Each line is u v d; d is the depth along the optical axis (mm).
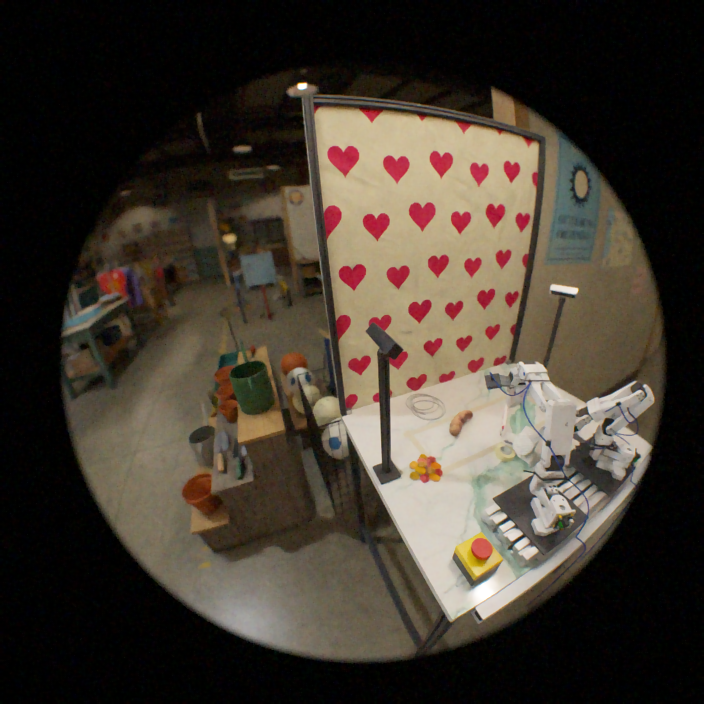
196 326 4857
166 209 9058
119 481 1723
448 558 514
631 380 2434
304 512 1443
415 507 628
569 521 449
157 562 1221
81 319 2743
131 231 8825
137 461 1916
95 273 7673
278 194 10453
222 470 1199
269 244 11155
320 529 1444
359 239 723
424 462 717
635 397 496
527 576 457
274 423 1149
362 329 848
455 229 819
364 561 1276
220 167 9198
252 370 1282
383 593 1134
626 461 551
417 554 528
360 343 868
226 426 1504
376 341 522
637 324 1934
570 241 1135
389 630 985
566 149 907
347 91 5325
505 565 484
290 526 1451
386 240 753
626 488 578
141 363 3566
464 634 923
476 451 768
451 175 736
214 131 5695
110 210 8085
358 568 1246
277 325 4550
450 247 841
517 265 983
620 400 525
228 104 5053
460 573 484
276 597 1125
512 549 498
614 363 1992
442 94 5422
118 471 1810
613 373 2075
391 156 656
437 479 685
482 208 822
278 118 6130
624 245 1369
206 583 1160
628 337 1930
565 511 452
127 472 1808
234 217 10184
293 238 5938
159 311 6232
